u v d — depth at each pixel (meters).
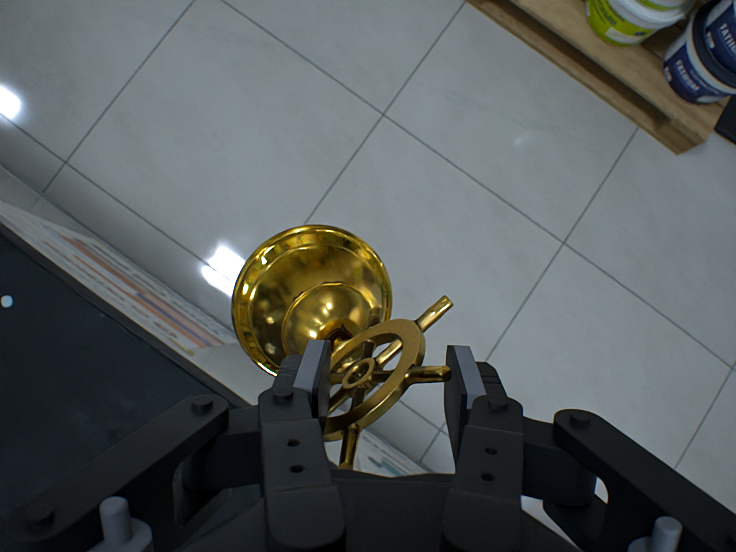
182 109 1.620
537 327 1.633
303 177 1.626
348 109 1.652
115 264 1.224
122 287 0.997
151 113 1.613
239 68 1.641
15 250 0.565
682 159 1.708
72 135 1.593
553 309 1.640
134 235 1.580
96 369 0.560
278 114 1.637
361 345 0.215
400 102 1.664
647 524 0.113
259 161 1.621
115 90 1.612
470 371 0.169
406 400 1.590
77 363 0.560
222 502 0.146
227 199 1.606
